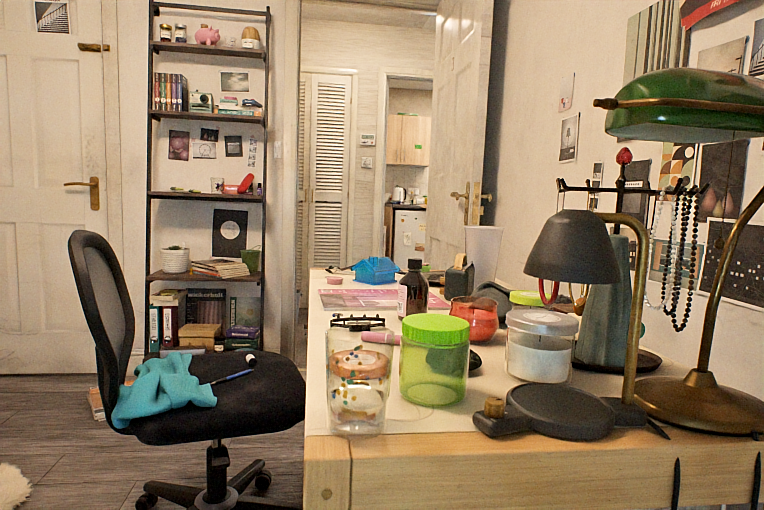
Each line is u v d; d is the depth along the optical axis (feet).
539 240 1.768
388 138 19.590
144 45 7.751
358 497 1.530
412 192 19.205
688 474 1.687
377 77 13.144
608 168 4.051
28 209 7.842
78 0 7.551
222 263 7.783
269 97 8.110
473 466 1.570
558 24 4.941
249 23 7.919
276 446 6.241
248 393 3.958
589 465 1.628
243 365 4.599
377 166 13.397
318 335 2.793
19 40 7.513
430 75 13.278
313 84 12.945
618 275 1.682
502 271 6.241
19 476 5.119
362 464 1.517
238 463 5.817
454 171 7.135
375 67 13.102
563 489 1.627
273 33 7.988
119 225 8.002
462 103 6.755
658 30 3.483
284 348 8.643
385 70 13.092
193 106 7.628
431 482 1.557
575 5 4.625
